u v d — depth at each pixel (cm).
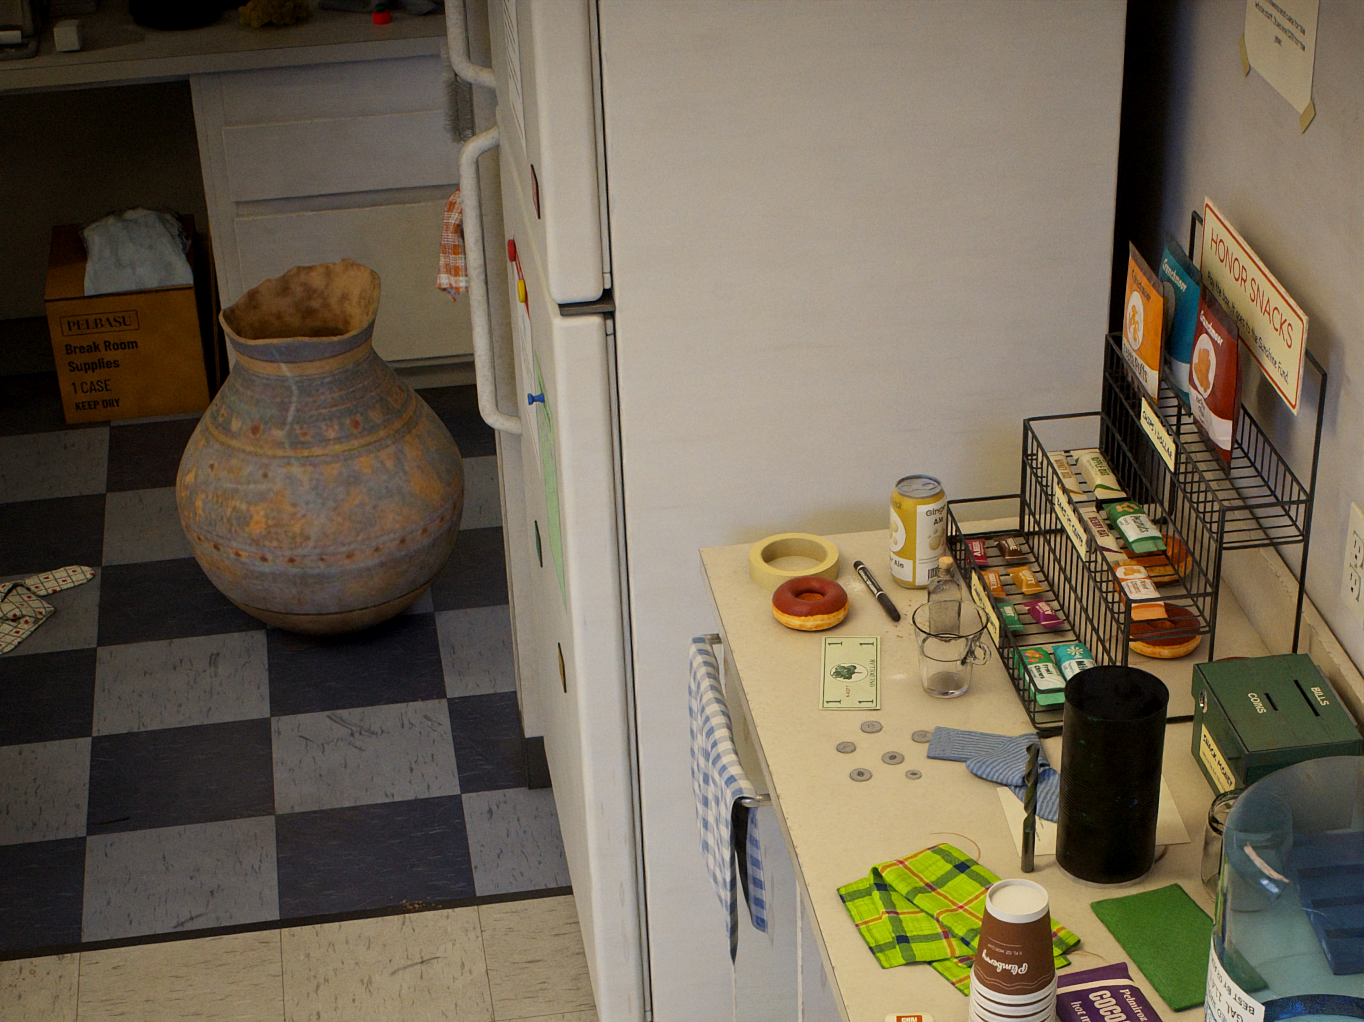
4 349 586.2
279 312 466.6
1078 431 332.6
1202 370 292.7
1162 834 274.6
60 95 572.5
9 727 460.5
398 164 528.8
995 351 324.0
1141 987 254.3
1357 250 269.2
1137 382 301.7
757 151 303.6
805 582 310.9
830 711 294.1
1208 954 257.4
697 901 363.6
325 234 534.3
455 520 473.4
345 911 416.6
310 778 446.9
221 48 509.6
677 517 329.0
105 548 511.9
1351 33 263.5
